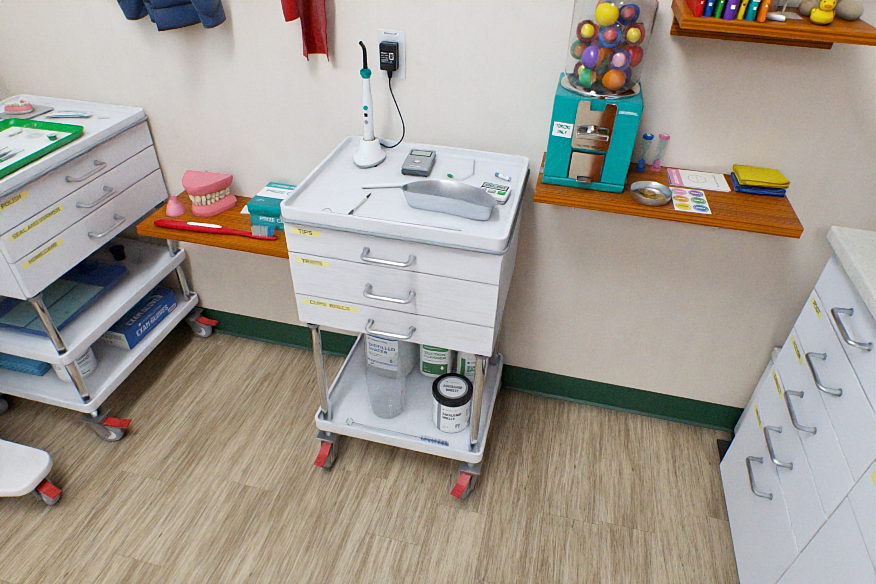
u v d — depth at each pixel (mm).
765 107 1254
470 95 1395
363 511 1563
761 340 1609
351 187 1288
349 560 1451
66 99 1663
